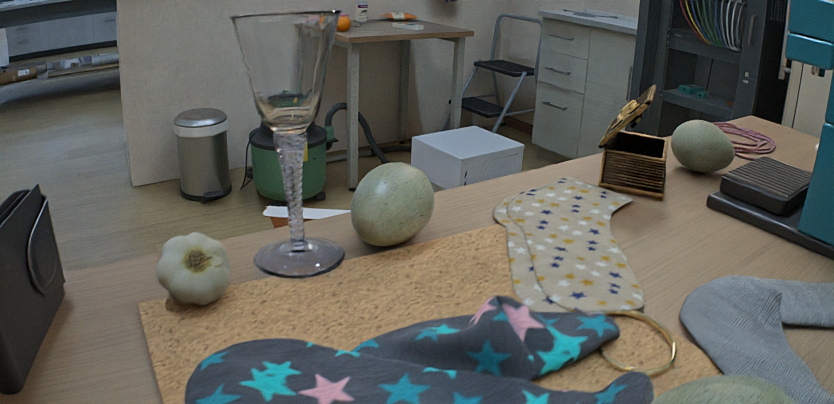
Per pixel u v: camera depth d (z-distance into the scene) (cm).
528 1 366.2
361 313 34.8
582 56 296.5
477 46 372.7
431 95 363.1
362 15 303.4
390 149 335.5
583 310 35.1
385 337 32.1
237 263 40.0
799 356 30.7
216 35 272.2
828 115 41.7
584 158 65.9
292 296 36.0
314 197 271.9
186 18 260.0
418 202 42.2
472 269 40.7
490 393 27.5
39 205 30.0
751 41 192.4
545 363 29.4
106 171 284.1
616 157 55.6
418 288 38.0
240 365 27.7
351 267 40.0
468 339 29.0
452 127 307.4
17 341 24.4
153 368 28.0
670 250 45.0
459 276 39.7
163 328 31.0
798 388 26.3
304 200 267.9
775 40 196.3
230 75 283.4
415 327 33.1
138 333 30.7
